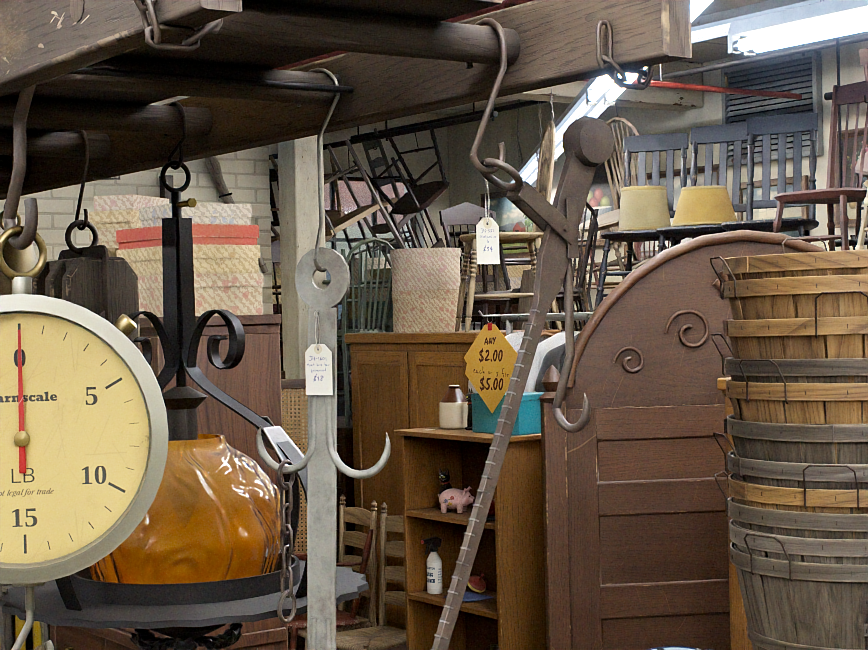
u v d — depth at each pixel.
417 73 1.457
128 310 1.976
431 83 1.440
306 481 1.677
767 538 2.796
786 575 2.765
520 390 1.344
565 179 1.375
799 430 2.741
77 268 1.938
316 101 1.552
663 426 5.582
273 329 4.919
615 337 5.560
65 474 1.381
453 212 9.109
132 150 1.965
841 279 2.703
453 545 6.390
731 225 6.478
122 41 1.073
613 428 5.558
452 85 1.413
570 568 5.540
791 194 6.217
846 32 5.044
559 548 5.518
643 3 1.209
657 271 5.578
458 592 1.305
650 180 10.248
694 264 5.596
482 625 6.329
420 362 7.440
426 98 1.447
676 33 1.198
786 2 7.418
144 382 1.382
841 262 2.703
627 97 9.510
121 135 1.990
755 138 7.018
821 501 2.722
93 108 1.708
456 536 6.399
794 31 5.114
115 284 1.967
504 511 5.783
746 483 2.848
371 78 1.520
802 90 9.191
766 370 2.788
